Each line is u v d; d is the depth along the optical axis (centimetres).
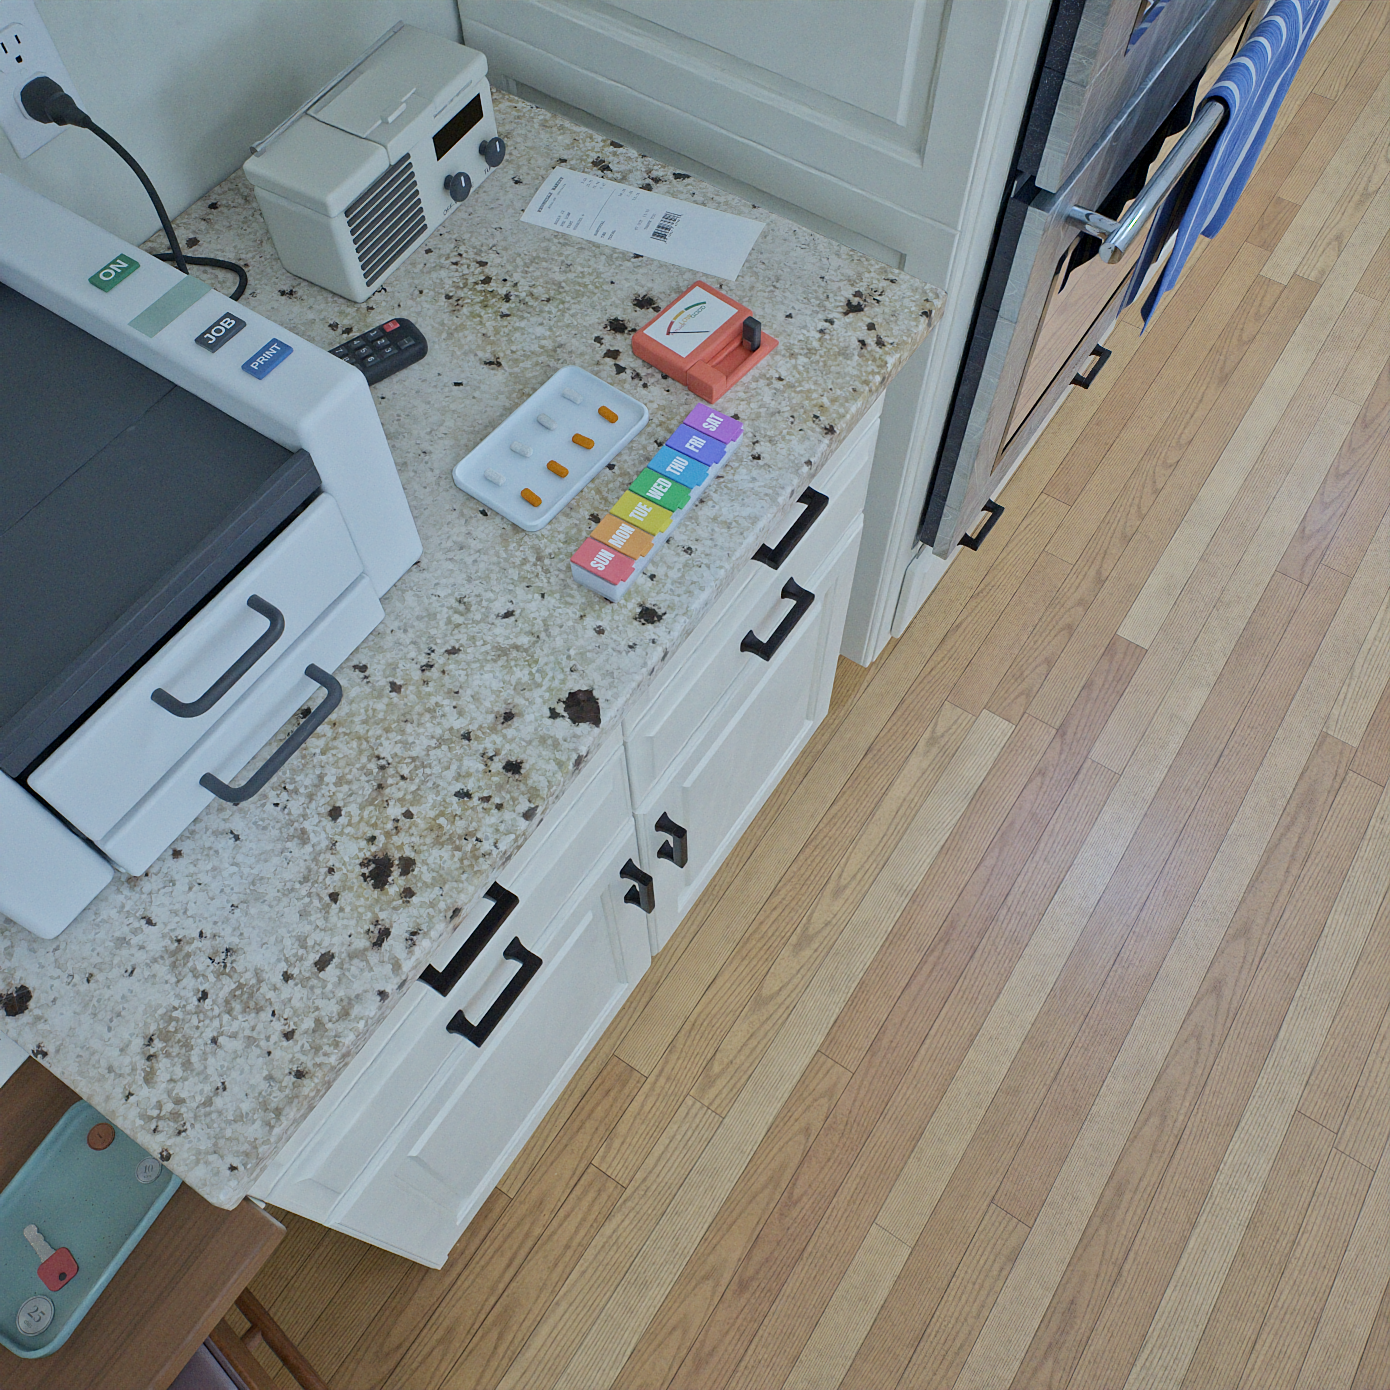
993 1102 163.1
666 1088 163.7
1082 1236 155.2
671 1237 154.8
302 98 117.7
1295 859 180.1
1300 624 200.1
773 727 152.7
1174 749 188.8
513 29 125.4
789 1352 148.7
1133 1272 153.2
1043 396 161.9
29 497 74.9
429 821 82.8
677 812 136.1
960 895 177.1
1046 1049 166.5
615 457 98.3
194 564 71.4
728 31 110.7
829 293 107.4
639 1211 156.3
